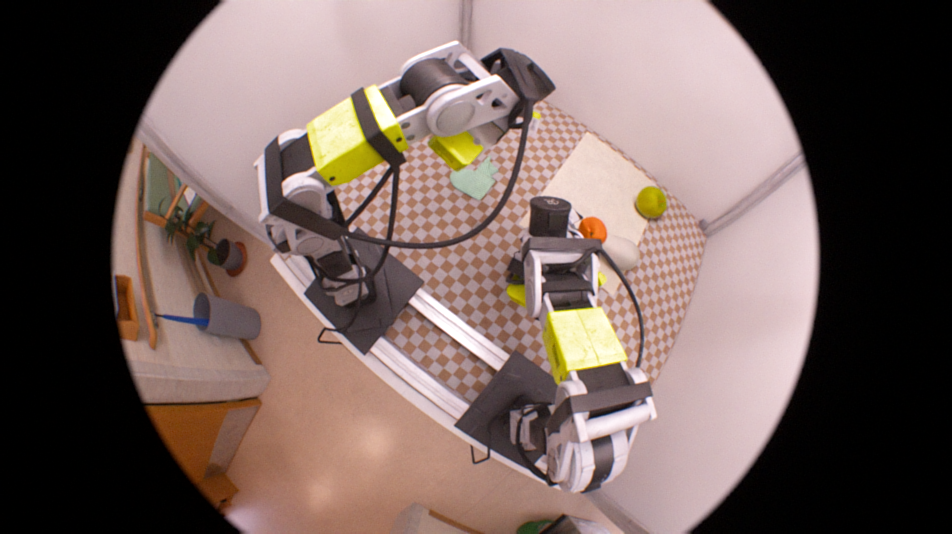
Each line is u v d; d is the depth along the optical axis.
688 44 0.309
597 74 0.610
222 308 1.012
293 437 1.172
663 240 0.695
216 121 0.313
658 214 0.647
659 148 0.659
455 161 0.281
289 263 0.612
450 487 1.142
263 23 0.241
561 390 0.219
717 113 0.397
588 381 0.218
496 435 0.511
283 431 1.176
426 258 0.665
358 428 1.230
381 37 0.528
